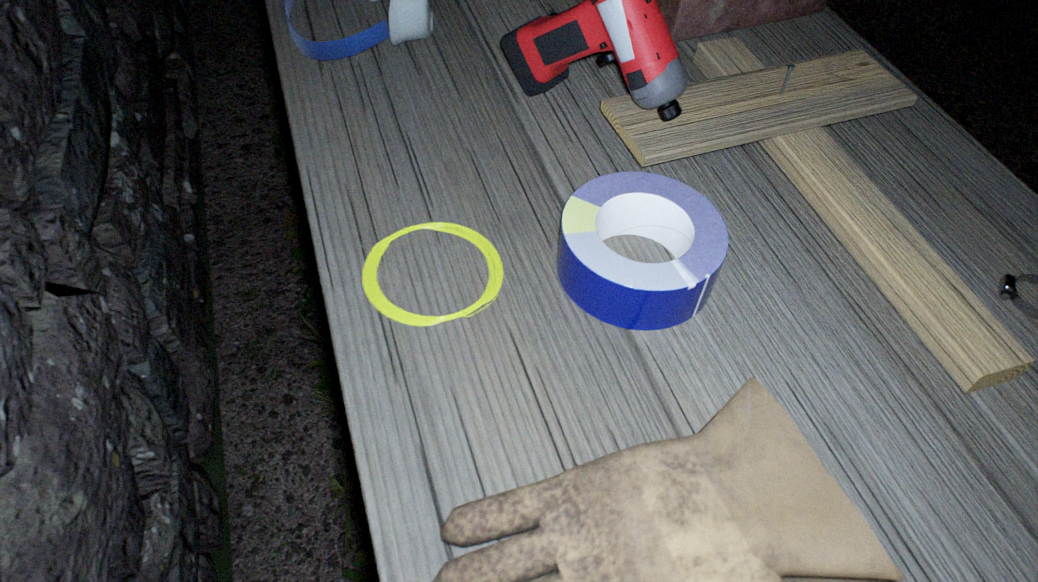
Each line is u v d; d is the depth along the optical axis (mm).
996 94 2267
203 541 1229
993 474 492
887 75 730
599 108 735
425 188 648
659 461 435
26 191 846
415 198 639
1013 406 527
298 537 1286
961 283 569
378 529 449
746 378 533
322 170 657
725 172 680
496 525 420
